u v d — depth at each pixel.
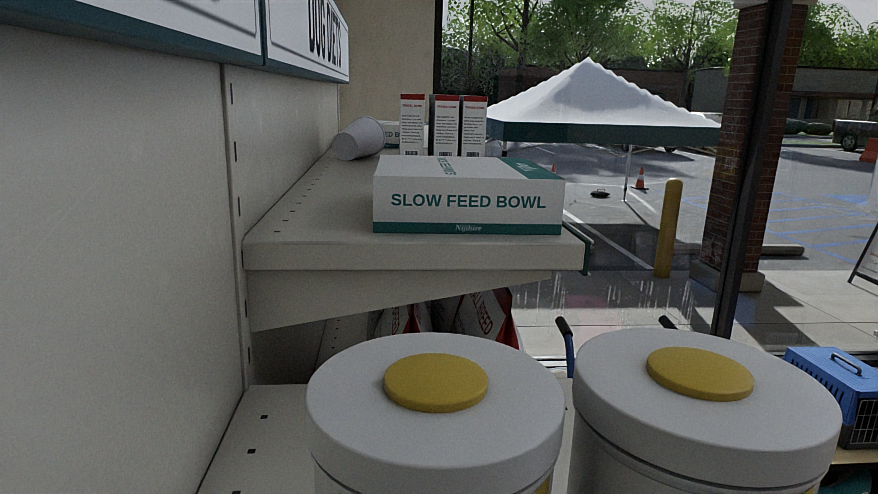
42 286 0.226
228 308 0.499
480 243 0.553
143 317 0.322
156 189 0.340
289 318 0.565
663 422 0.212
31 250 0.219
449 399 0.215
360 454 0.189
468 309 0.749
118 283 0.291
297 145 0.894
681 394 0.233
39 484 0.225
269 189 0.676
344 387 0.230
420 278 0.568
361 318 1.371
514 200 0.577
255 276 0.549
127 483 0.303
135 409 0.312
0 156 0.201
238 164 0.516
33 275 0.221
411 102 0.978
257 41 0.458
